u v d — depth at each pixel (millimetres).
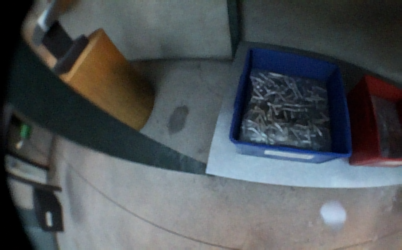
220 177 619
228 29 651
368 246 453
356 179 440
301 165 465
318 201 576
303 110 444
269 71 504
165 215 542
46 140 520
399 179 423
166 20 590
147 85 714
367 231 492
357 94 452
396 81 656
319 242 500
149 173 611
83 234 386
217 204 575
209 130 697
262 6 510
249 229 536
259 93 462
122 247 433
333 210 556
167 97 766
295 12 508
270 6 504
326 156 341
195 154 654
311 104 459
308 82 486
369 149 358
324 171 456
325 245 491
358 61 653
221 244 506
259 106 451
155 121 712
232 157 475
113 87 436
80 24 415
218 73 823
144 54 839
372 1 321
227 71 829
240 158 474
